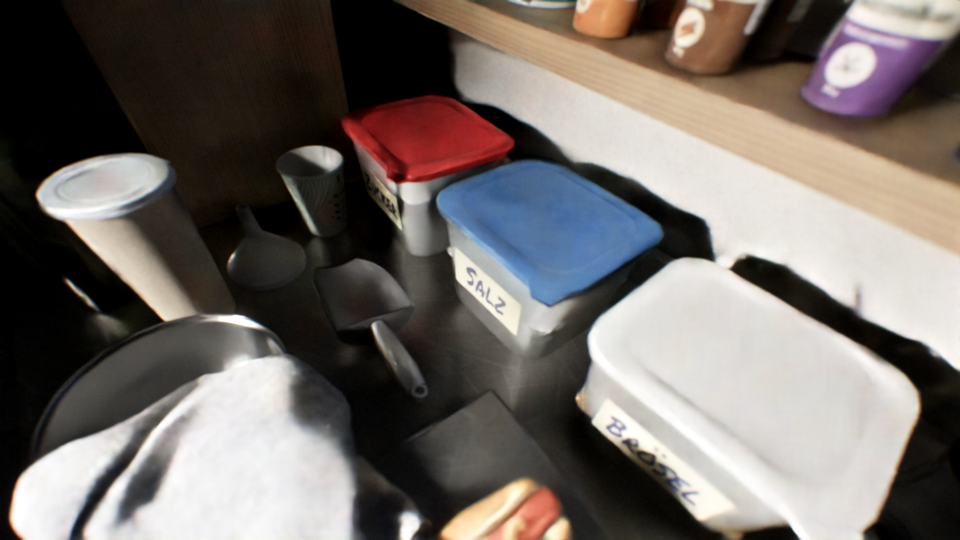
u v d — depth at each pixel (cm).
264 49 47.8
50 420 30.3
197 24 42.8
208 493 25.9
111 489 26.9
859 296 36.6
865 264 35.3
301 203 52.5
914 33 20.4
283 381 31.9
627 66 28.6
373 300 49.3
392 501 26.1
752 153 24.8
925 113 24.8
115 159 35.2
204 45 44.3
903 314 34.7
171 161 49.5
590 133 52.1
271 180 58.5
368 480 26.6
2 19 102.1
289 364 33.3
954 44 26.4
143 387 37.0
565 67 32.7
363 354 44.4
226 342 39.1
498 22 36.2
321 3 48.2
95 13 38.0
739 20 24.7
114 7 38.5
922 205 19.9
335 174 50.8
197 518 24.7
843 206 34.7
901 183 20.2
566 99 52.7
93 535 23.8
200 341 38.5
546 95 55.1
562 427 39.9
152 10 40.2
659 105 28.0
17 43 106.0
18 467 110.7
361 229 58.9
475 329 47.6
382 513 25.7
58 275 49.7
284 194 61.1
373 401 40.6
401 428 38.9
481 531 22.5
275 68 49.7
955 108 25.7
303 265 52.4
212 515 24.6
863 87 22.6
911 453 36.8
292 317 47.3
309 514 23.6
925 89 27.9
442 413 40.2
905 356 35.9
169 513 25.4
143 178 33.7
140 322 45.6
